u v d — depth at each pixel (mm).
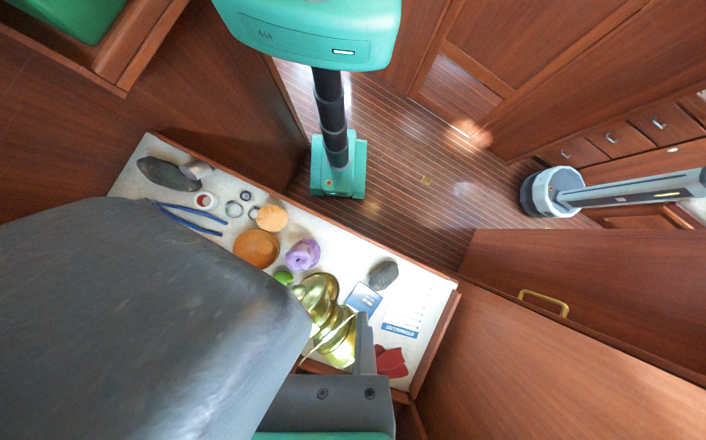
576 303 744
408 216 1446
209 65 467
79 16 197
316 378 69
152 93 390
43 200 320
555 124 1117
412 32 1009
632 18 645
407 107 1443
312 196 1317
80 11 196
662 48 680
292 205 466
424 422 472
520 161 1630
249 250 432
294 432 51
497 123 1292
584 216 1760
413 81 1276
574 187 1428
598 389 248
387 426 53
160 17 231
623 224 1614
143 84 370
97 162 361
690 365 477
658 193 945
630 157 1208
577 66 834
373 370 87
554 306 806
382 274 449
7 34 175
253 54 566
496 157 1586
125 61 220
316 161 1194
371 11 277
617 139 1143
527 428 293
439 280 538
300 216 469
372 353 99
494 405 350
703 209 1191
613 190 1077
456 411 410
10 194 286
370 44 312
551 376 296
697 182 816
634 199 1045
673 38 649
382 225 1409
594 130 1035
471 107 1267
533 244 1026
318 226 477
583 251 802
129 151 400
